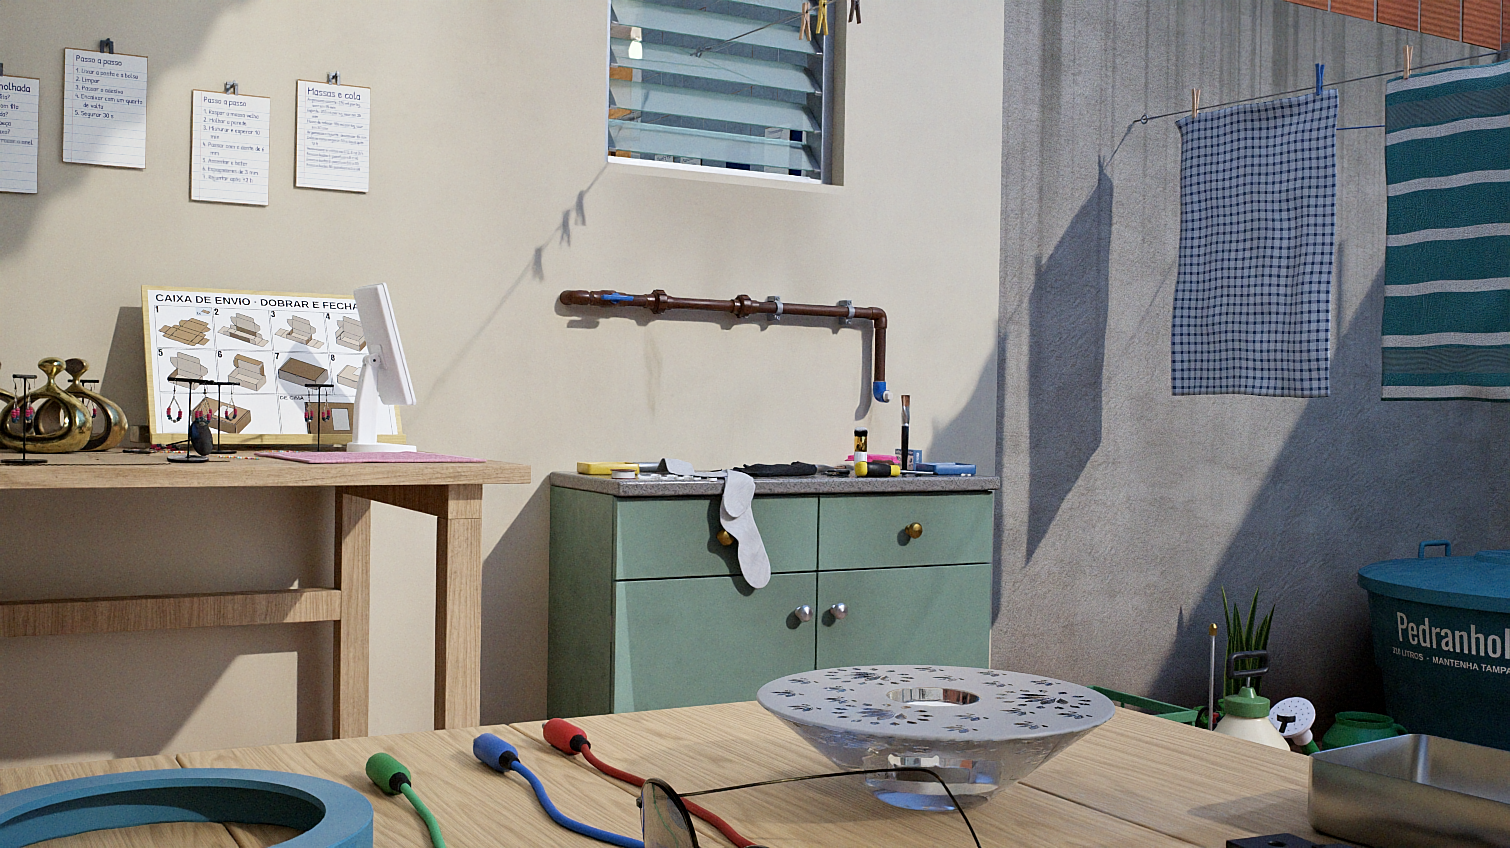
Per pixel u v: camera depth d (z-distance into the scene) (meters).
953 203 3.604
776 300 3.327
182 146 2.730
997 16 3.658
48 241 2.622
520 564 3.077
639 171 3.190
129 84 2.676
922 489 3.147
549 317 3.096
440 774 0.609
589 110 3.130
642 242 3.197
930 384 3.582
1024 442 3.730
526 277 3.069
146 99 2.692
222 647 2.786
